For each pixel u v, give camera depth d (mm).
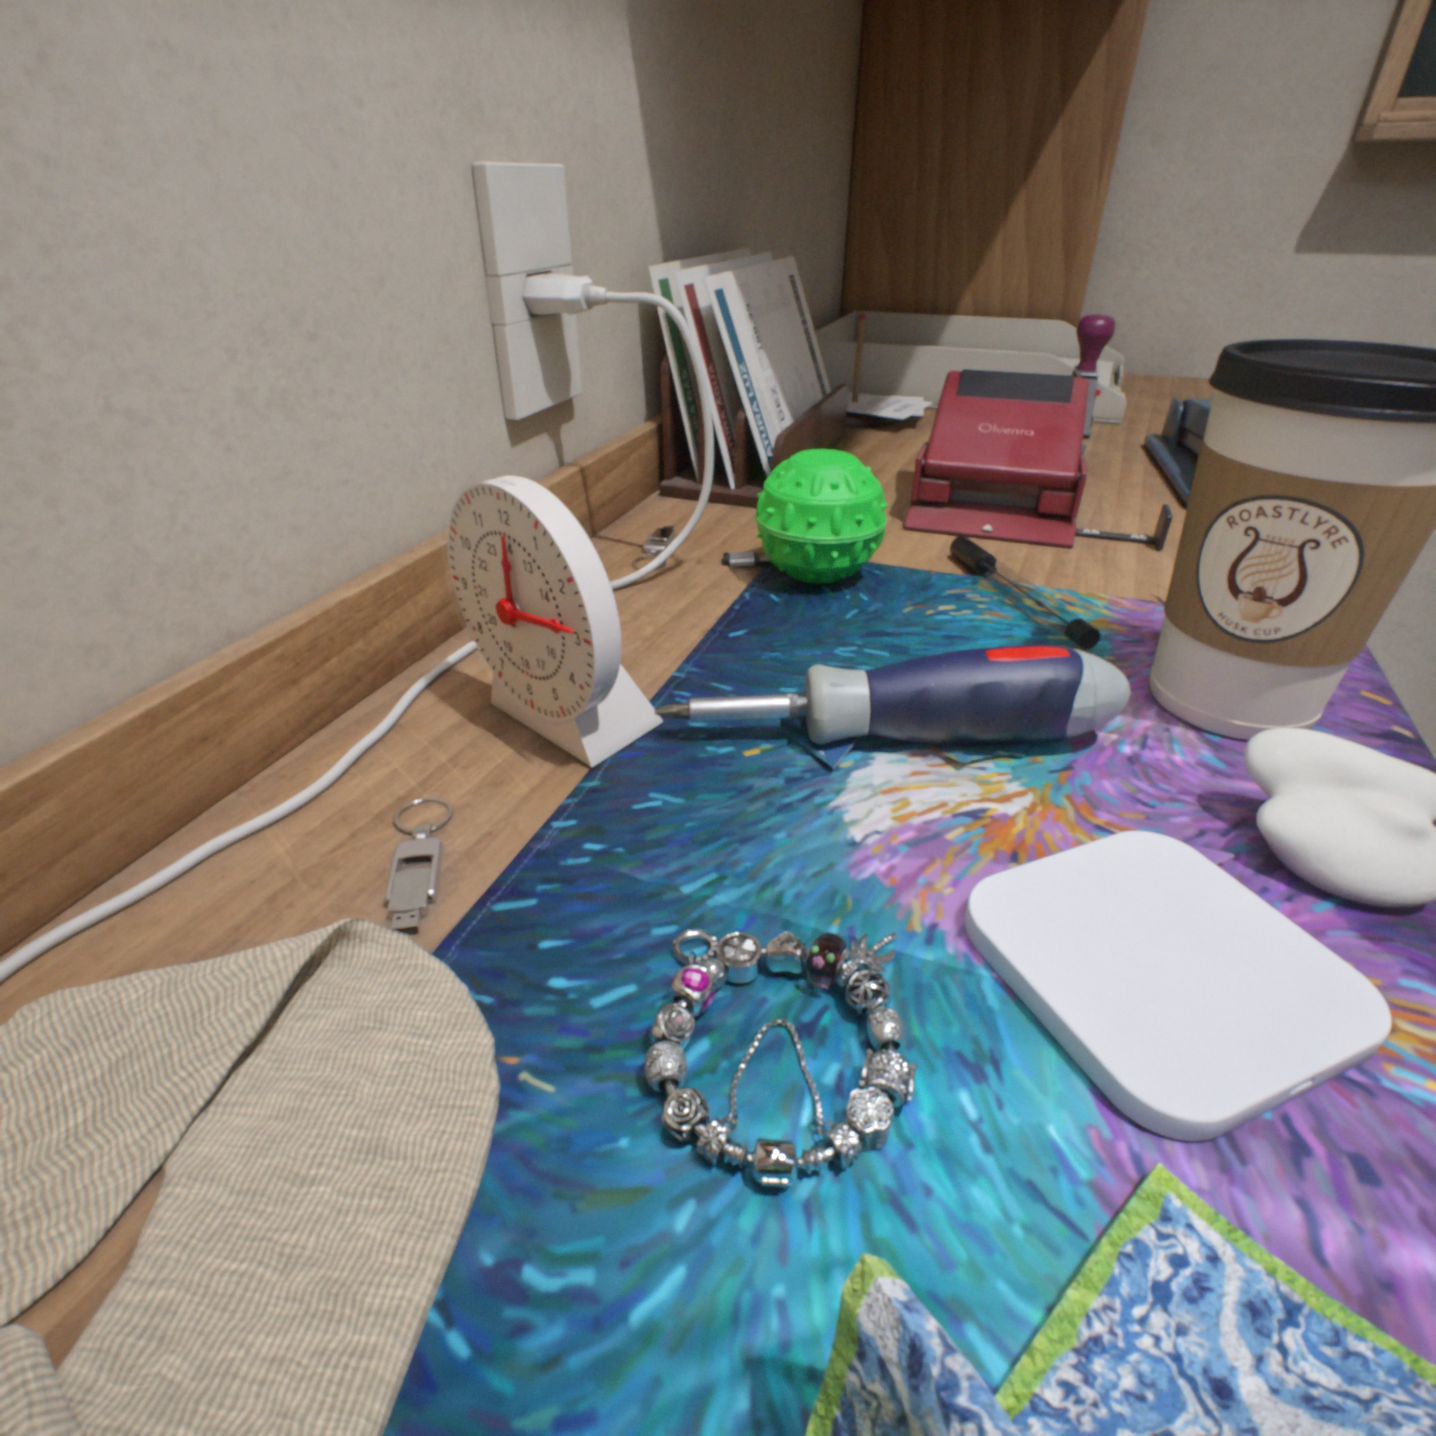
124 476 276
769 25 701
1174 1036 219
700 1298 177
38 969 252
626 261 556
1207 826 305
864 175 1017
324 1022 232
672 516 594
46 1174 197
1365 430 273
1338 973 236
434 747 351
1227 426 308
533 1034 232
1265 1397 158
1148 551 536
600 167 504
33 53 230
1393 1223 189
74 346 254
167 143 268
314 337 335
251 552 327
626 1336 171
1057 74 905
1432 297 915
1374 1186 196
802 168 852
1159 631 438
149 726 287
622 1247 185
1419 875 262
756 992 243
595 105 487
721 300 571
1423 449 273
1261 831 279
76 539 266
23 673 259
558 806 316
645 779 331
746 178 720
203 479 302
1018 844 298
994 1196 194
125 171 258
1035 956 241
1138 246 987
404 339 381
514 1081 219
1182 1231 183
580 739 333
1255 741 296
